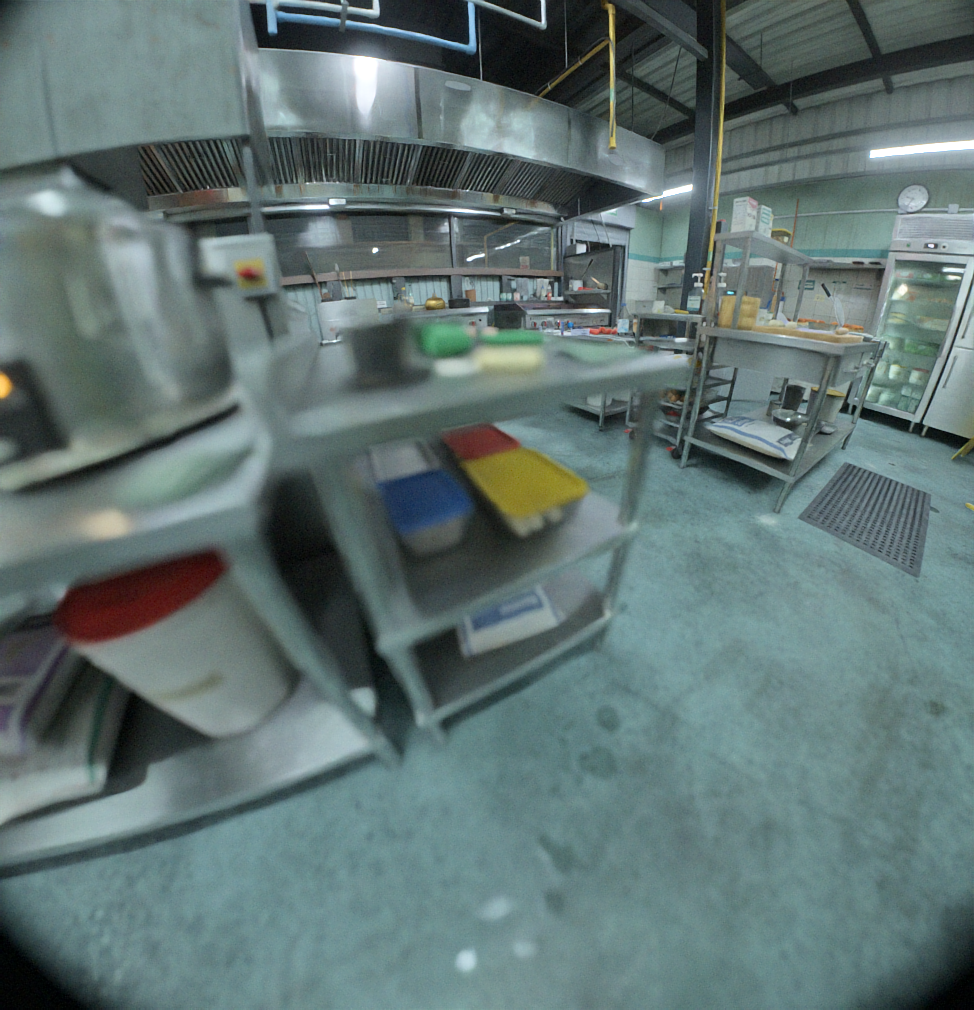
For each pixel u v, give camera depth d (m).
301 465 0.271
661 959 0.307
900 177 2.030
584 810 0.542
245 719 0.507
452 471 0.908
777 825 0.452
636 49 2.157
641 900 0.391
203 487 0.245
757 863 0.404
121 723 0.475
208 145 1.589
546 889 0.423
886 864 0.327
